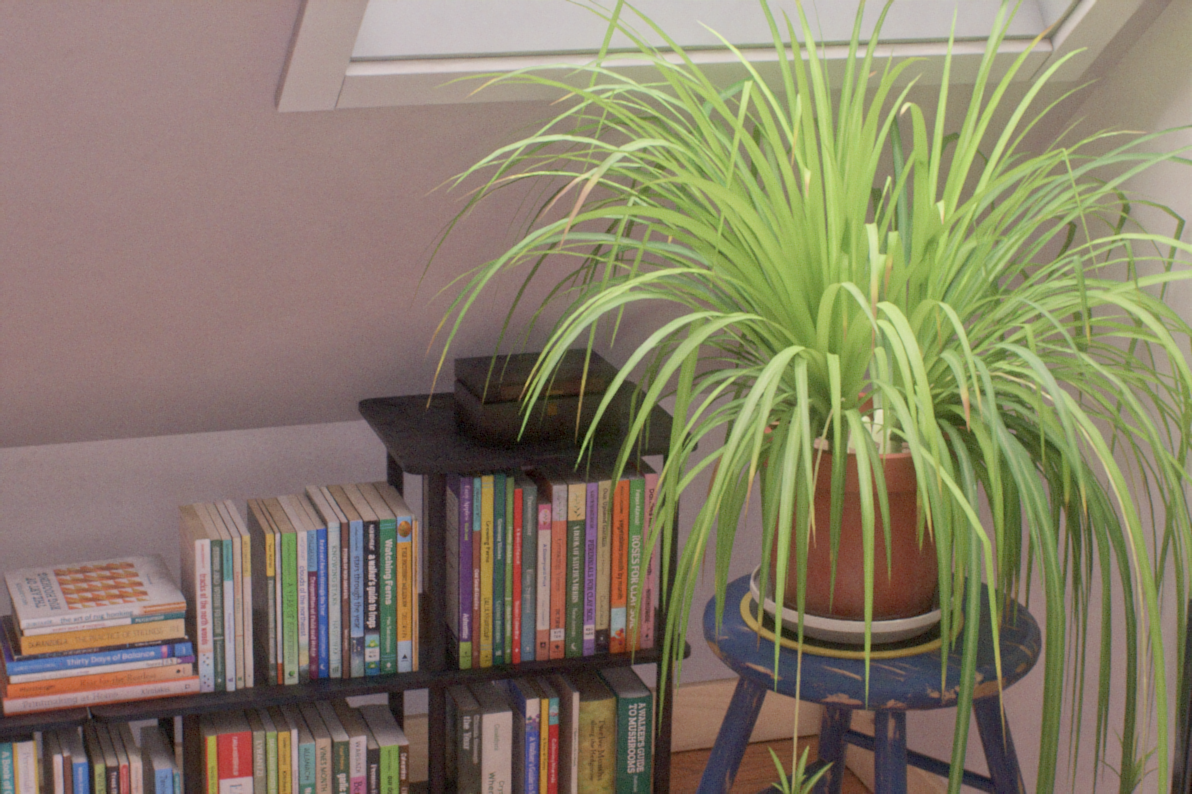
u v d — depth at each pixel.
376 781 3.225
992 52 2.395
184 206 2.731
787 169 2.292
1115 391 2.441
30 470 3.308
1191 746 2.267
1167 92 2.730
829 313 2.330
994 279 2.697
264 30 2.413
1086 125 2.905
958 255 2.549
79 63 2.407
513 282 3.089
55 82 2.432
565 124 2.716
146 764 3.209
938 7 2.701
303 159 2.679
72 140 2.547
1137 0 2.649
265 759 3.179
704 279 2.616
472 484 3.154
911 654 2.553
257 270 2.919
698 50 2.610
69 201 2.670
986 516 3.229
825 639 2.572
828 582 2.556
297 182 2.727
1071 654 3.036
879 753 2.553
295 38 2.411
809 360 2.355
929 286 2.489
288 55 2.450
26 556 3.341
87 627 3.048
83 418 3.243
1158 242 2.771
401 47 2.510
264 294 2.986
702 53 2.610
